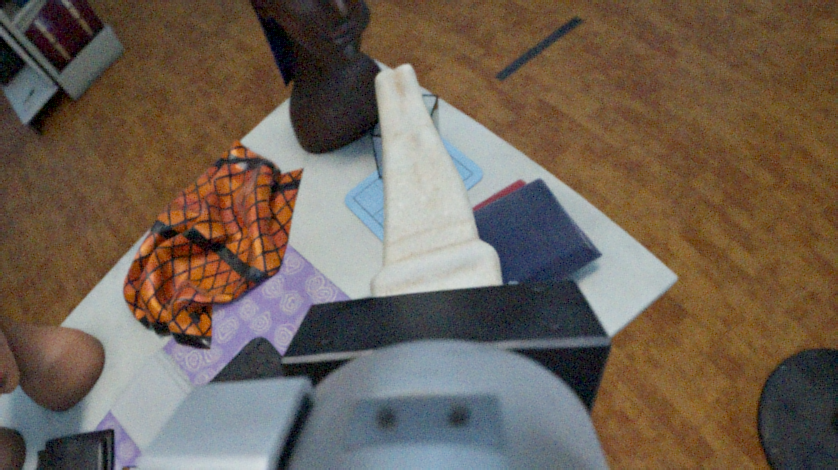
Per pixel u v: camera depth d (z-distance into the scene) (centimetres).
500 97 133.7
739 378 100.9
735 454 99.4
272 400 9.2
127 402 63.7
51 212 207.3
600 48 123.3
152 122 190.9
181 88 188.2
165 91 192.0
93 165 201.3
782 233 99.2
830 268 93.5
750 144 103.9
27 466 72.2
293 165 61.7
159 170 183.1
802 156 98.0
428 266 20.0
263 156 62.9
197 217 64.4
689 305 107.4
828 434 87.7
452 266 19.6
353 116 54.6
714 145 107.9
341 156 59.1
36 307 198.8
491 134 52.0
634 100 117.8
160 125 188.5
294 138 62.4
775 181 100.6
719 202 106.4
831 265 93.4
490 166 51.5
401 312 15.1
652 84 116.1
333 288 56.5
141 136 191.9
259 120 167.7
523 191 46.1
